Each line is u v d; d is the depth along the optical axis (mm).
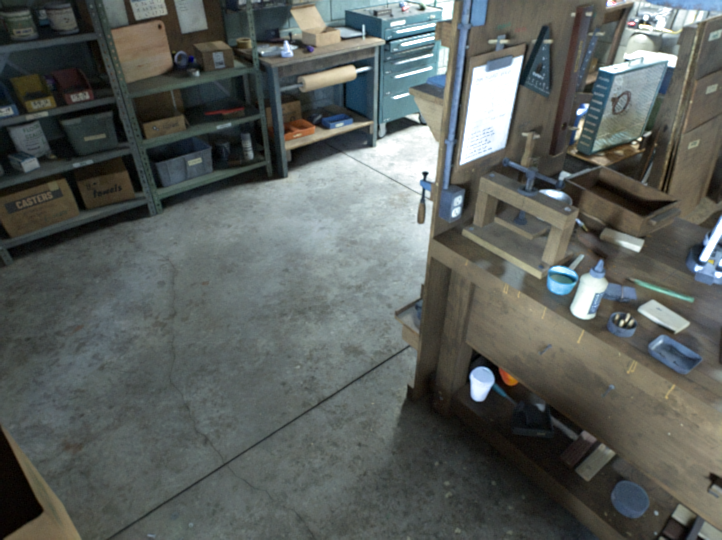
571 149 3291
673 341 1206
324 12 3970
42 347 2413
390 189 3668
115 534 1722
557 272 1409
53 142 3126
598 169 1811
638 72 3160
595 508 1619
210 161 3524
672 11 4357
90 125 2877
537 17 1400
